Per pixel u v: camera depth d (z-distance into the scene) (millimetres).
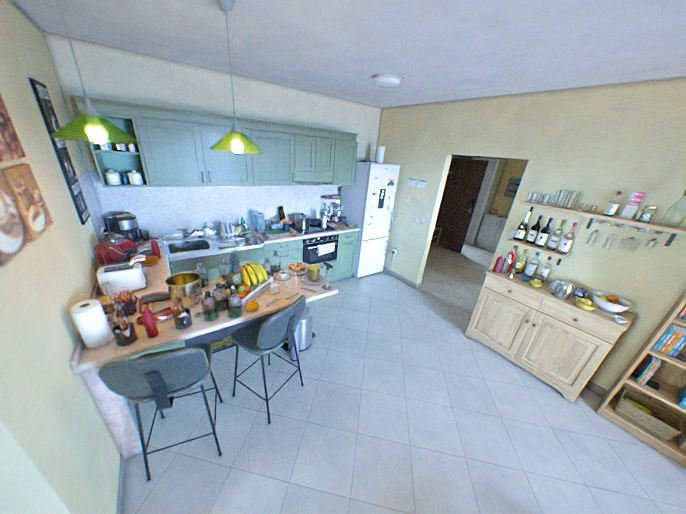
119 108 2105
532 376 2581
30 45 1629
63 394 1101
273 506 1499
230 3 1273
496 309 2729
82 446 1164
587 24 1225
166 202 2812
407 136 3688
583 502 1637
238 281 1921
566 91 2248
